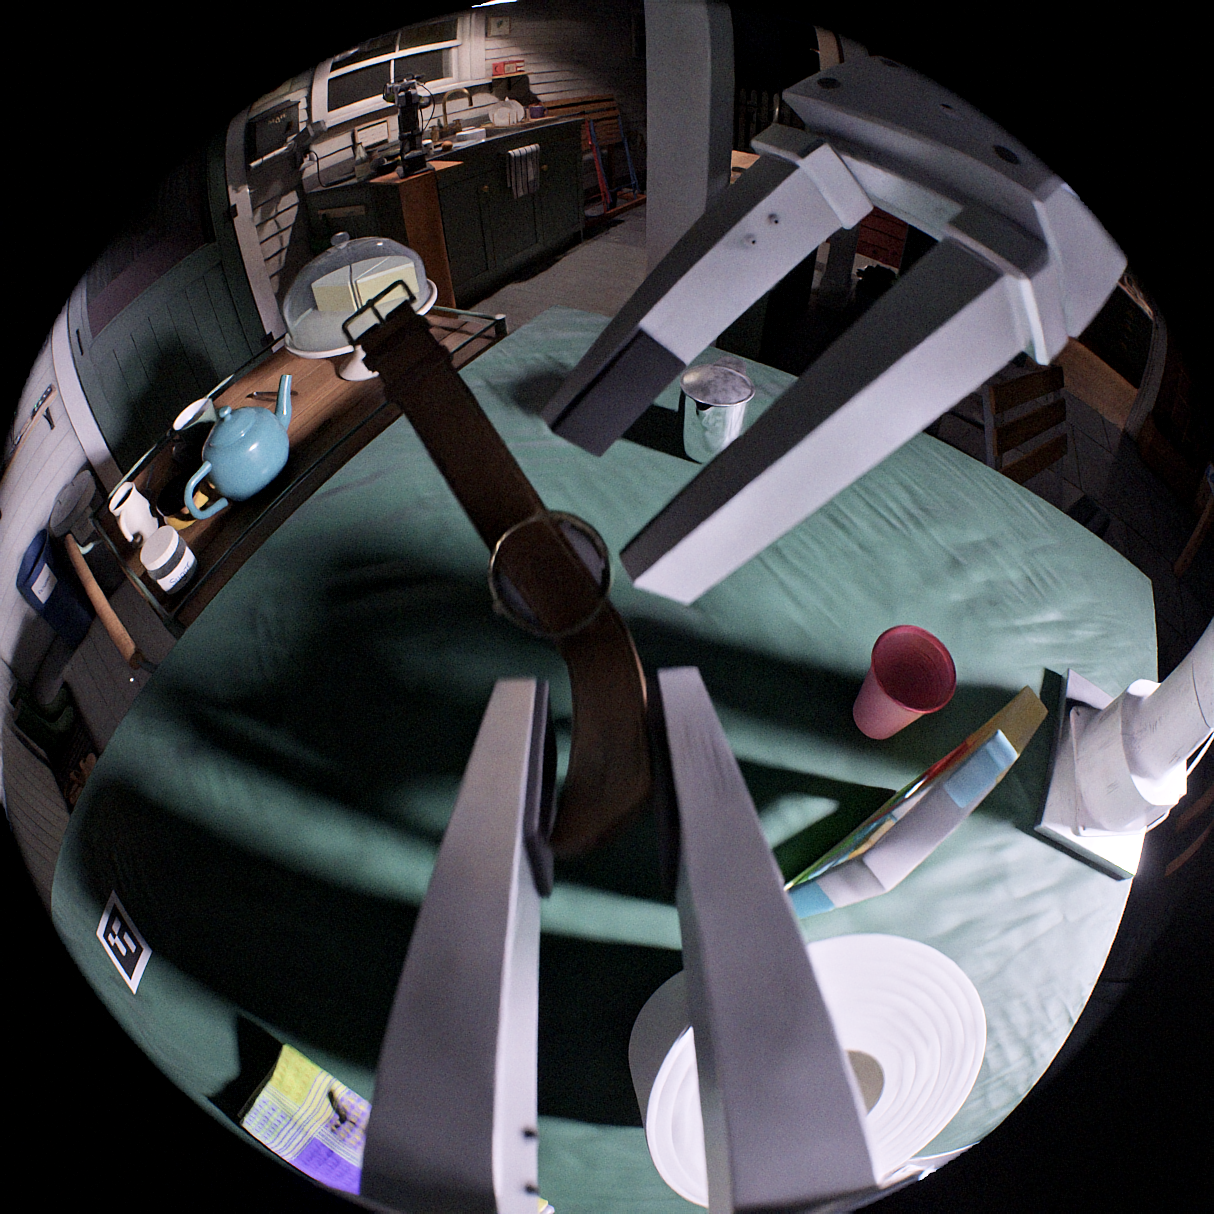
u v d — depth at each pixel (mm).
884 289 2120
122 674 1494
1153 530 1824
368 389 847
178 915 347
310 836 399
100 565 1571
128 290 1307
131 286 1310
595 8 1874
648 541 108
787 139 93
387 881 383
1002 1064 263
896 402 86
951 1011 162
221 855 383
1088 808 364
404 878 385
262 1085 264
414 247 1814
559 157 2398
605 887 385
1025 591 514
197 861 377
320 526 571
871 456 97
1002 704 448
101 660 1523
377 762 434
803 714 452
